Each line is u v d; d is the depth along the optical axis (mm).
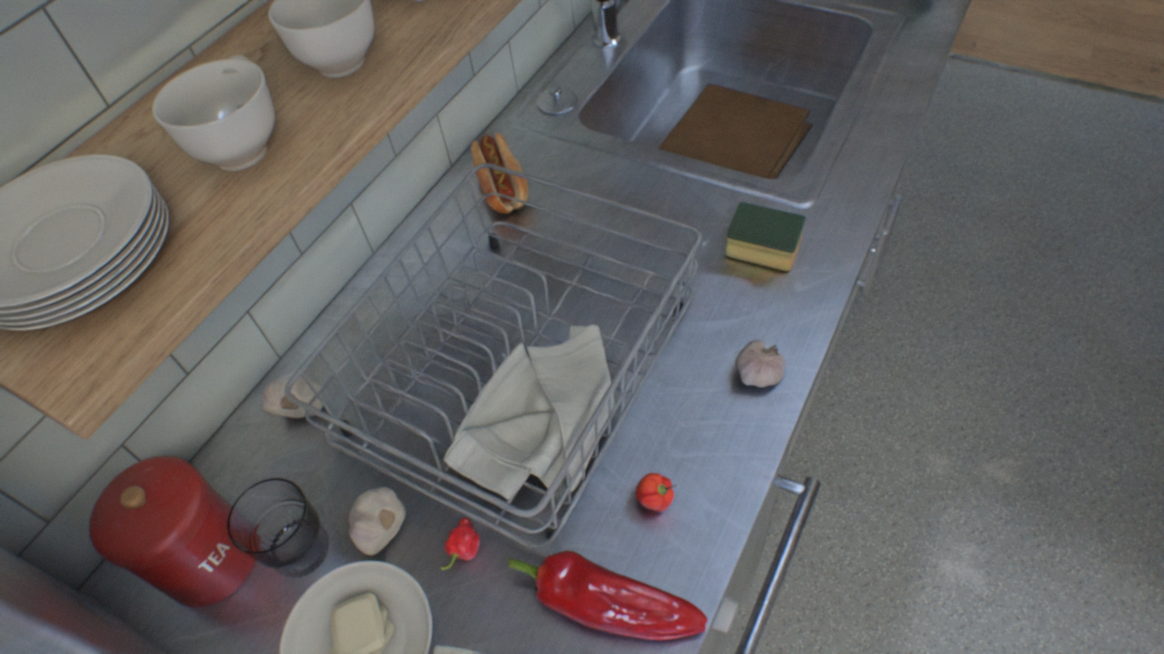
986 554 1648
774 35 1456
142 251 539
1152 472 1722
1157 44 2667
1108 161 2335
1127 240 2139
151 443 854
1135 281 2051
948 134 2472
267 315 952
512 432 846
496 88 1239
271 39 746
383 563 784
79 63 648
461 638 761
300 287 988
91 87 664
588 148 1197
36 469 737
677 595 768
